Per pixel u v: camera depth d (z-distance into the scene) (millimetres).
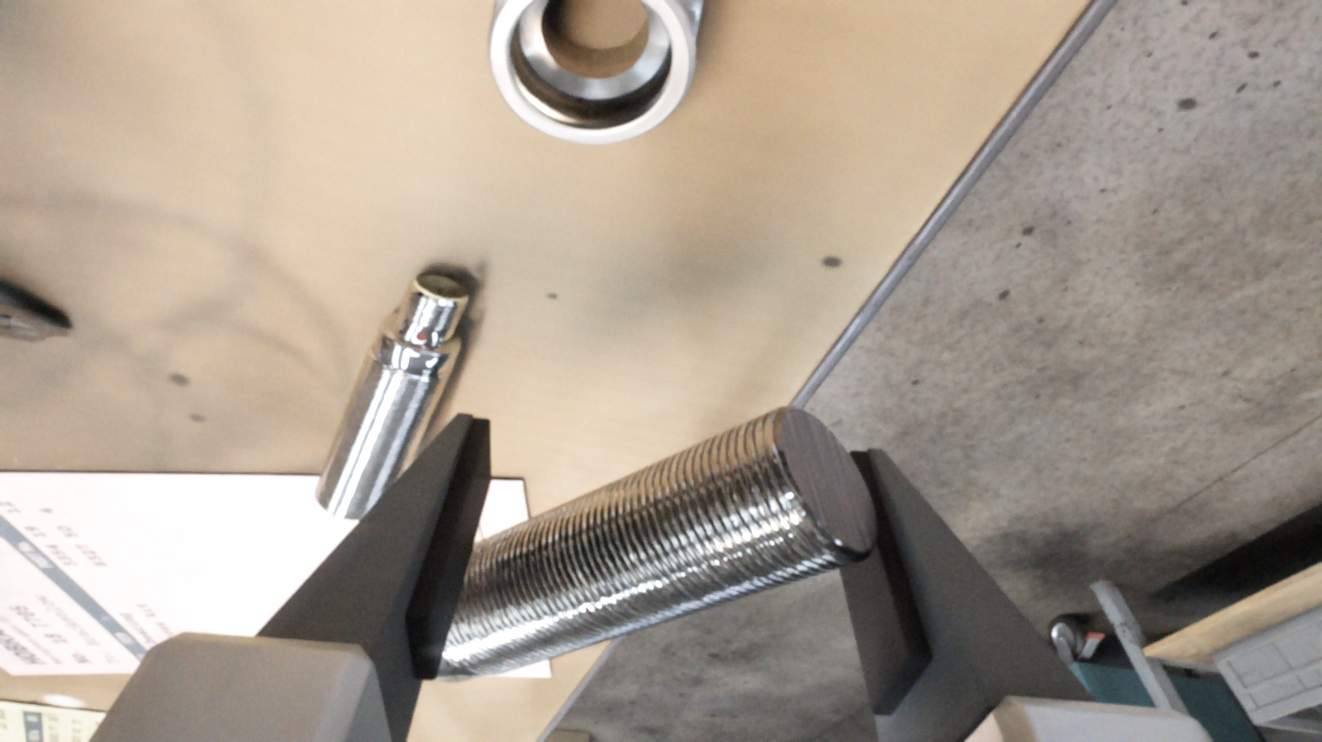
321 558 244
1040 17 120
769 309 166
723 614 2089
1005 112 132
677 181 142
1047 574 1923
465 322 169
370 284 161
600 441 200
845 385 1403
